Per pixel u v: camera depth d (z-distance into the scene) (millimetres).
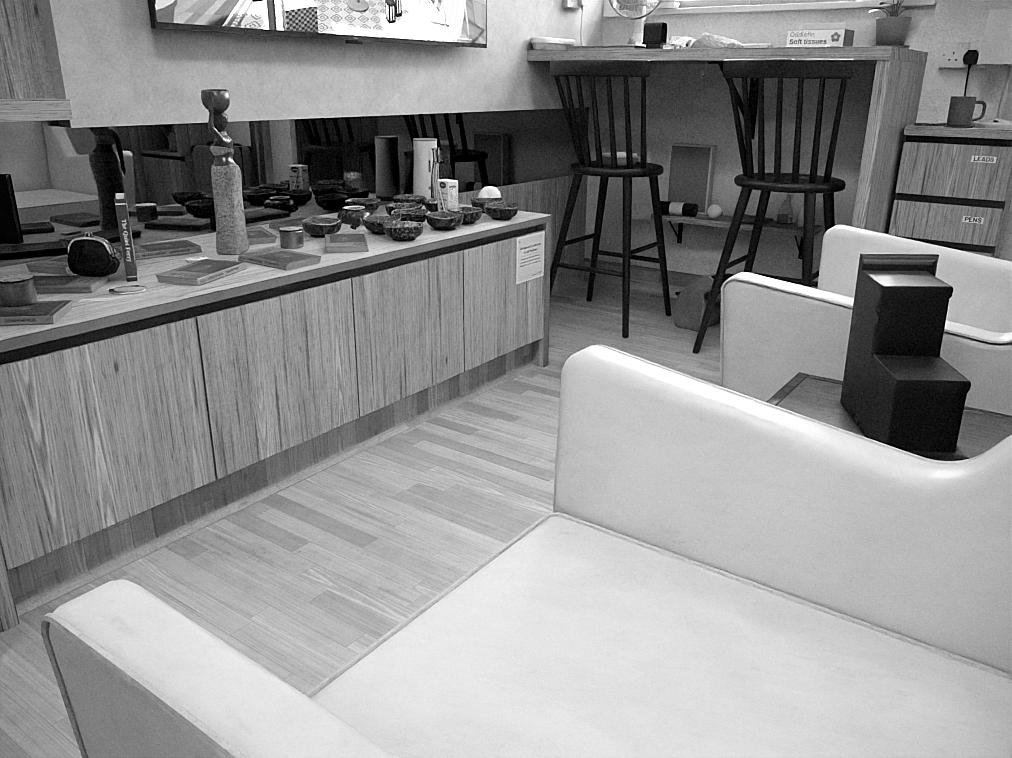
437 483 2037
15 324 1447
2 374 1389
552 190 3716
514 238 2559
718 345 3128
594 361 1007
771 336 1426
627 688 731
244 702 466
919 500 798
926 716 707
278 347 1871
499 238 2554
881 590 825
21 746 1227
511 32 3163
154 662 487
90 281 1695
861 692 731
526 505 1937
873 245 1884
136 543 1723
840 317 1352
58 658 534
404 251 2147
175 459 1706
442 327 2353
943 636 797
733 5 3395
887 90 2589
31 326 1445
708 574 911
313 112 2459
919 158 2867
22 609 1534
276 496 1965
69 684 537
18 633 1474
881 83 2570
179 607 1551
